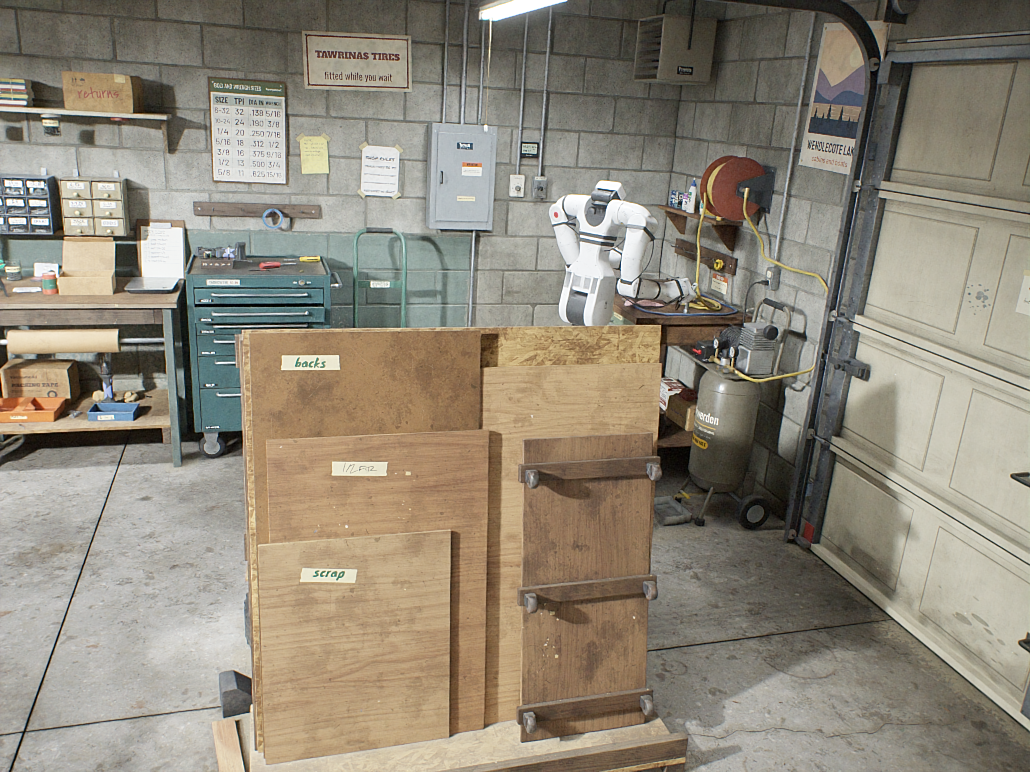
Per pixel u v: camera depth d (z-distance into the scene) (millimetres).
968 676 2995
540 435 2449
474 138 4619
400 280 4884
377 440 2298
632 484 2496
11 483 4018
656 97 4960
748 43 4294
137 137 4279
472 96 4669
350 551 2321
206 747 2493
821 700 2868
